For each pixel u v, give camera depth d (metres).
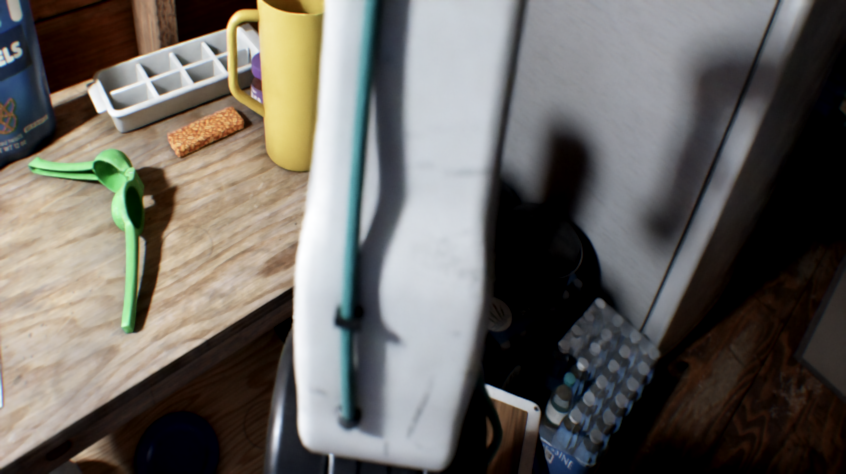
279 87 0.821
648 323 1.682
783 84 1.230
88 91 0.903
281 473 0.319
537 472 0.681
